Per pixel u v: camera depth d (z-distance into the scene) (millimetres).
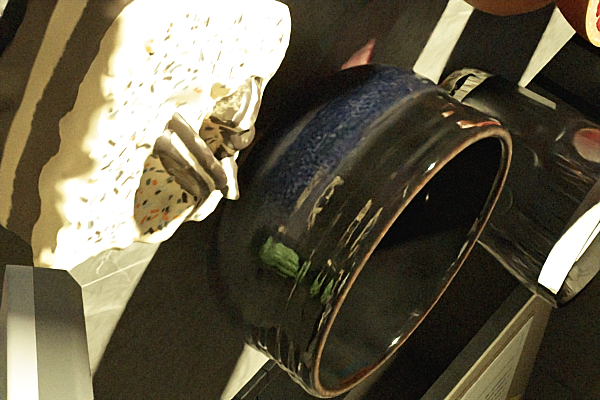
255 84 373
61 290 158
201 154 357
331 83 479
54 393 138
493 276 2121
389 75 484
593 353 2580
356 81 477
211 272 487
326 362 525
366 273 560
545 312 2107
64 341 147
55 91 340
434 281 555
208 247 489
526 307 1961
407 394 2474
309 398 2274
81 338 151
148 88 337
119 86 326
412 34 573
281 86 498
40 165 347
